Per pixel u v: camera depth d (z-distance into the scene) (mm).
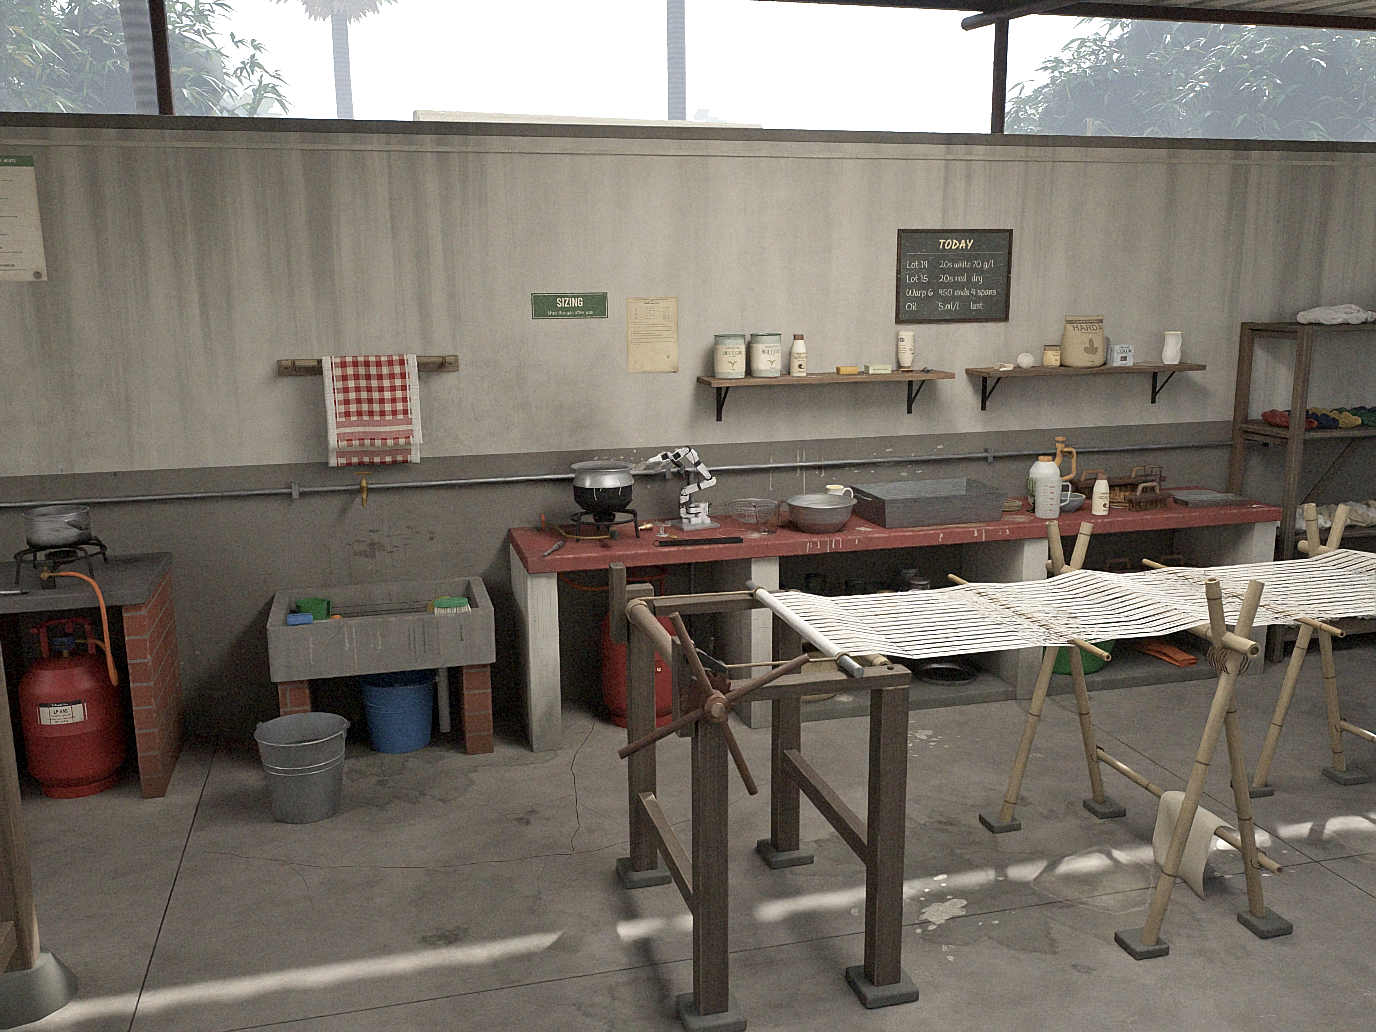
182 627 4567
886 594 3480
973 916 3317
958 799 4050
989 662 5175
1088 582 3539
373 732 4486
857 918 3312
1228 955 3118
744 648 4707
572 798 4084
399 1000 2956
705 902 2769
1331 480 5785
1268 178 5386
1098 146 5145
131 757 4465
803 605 3287
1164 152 5230
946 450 5242
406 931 3266
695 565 5048
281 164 4341
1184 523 4976
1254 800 4023
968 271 5094
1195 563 5493
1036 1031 2814
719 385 4693
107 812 4008
